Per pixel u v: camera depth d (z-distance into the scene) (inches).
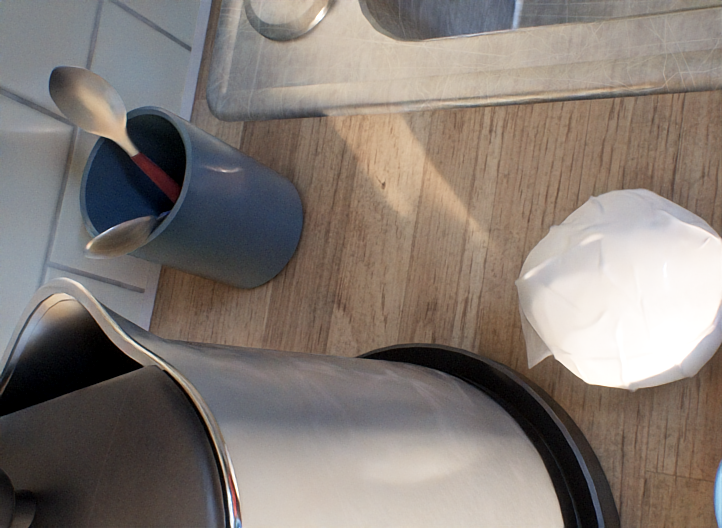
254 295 20.59
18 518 9.79
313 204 20.33
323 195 20.25
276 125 21.40
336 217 19.93
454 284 18.11
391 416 12.45
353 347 18.96
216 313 21.03
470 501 12.69
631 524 15.45
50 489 9.91
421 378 14.58
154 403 9.69
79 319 11.62
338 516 10.45
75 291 11.08
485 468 13.41
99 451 9.74
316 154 20.61
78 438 9.96
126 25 21.34
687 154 16.38
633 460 15.66
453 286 18.11
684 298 13.87
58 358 11.87
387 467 11.56
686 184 16.26
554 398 16.57
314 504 10.21
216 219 18.04
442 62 19.33
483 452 13.64
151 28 21.96
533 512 13.94
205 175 17.61
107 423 9.82
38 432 10.33
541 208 17.54
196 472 9.24
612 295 14.02
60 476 9.89
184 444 9.38
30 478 10.12
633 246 14.10
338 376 12.63
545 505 14.31
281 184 19.94
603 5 25.43
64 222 20.08
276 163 21.14
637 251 14.06
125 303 21.55
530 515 13.84
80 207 18.55
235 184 18.36
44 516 9.84
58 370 11.96
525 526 13.63
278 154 21.17
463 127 18.82
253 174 19.03
